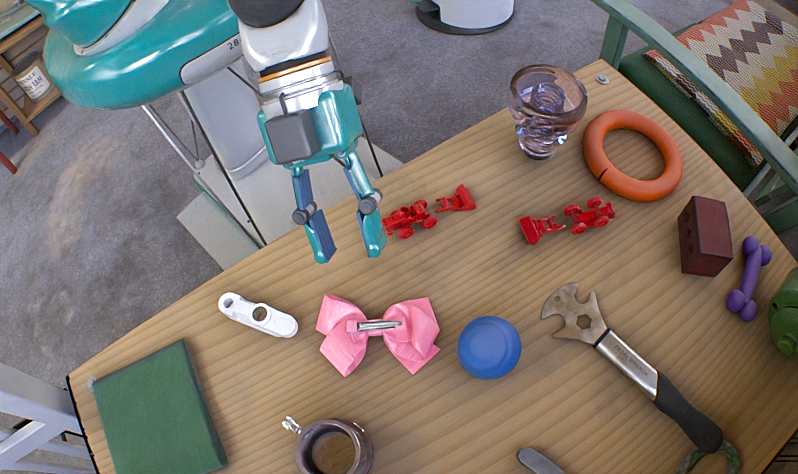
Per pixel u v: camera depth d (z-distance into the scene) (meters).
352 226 0.542
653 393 0.396
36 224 1.480
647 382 0.402
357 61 1.636
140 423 0.443
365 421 0.439
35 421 0.491
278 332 0.470
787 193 1.207
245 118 1.042
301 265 0.525
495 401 0.435
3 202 1.582
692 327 0.439
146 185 1.479
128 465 0.417
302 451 0.398
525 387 0.438
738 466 0.347
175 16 0.479
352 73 1.607
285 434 0.439
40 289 1.336
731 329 0.429
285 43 0.335
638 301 0.463
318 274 0.518
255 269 0.529
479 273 0.499
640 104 0.589
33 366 1.198
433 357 0.462
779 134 0.766
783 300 0.375
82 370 0.487
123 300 1.280
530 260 0.499
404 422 0.435
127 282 1.308
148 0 0.465
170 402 0.452
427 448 0.421
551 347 0.453
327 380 0.462
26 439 0.485
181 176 1.475
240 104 1.004
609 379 0.429
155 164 1.519
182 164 1.500
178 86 0.527
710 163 0.533
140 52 0.468
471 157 0.570
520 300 0.480
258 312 0.475
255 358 0.479
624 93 0.601
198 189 1.439
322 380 0.462
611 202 0.522
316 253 0.429
